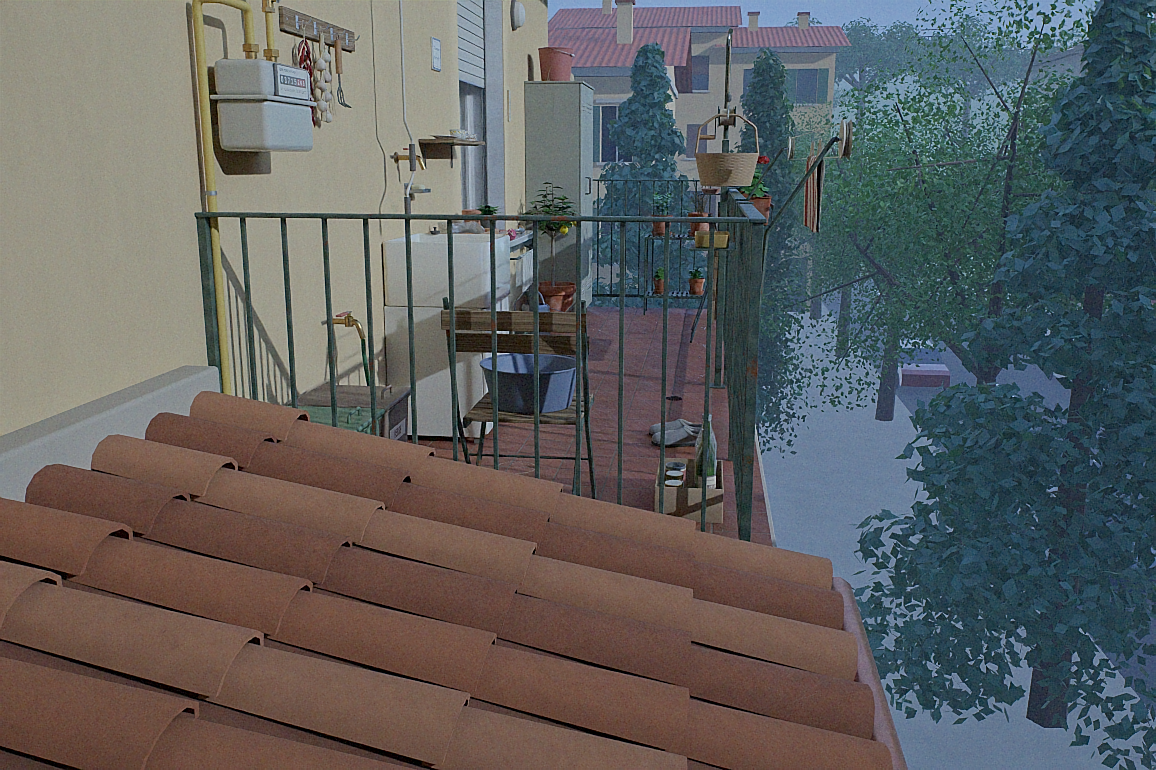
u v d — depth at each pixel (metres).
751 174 4.620
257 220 2.982
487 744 1.414
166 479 2.024
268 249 3.062
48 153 2.033
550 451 4.144
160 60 2.434
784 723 1.649
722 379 5.535
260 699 1.421
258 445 2.240
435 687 1.486
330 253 3.566
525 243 5.168
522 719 1.482
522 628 1.798
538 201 7.114
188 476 2.024
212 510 1.886
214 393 2.482
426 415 4.244
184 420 2.276
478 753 1.405
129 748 1.227
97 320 2.212
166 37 2.458
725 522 3.334
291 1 3.177
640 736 1.570
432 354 4.183
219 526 1.841
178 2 2.508
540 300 7.103
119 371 2.301
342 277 3.691
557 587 1.986
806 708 1.747
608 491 3.644
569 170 7.237
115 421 2.121
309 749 1.295
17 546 1.636
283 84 2.720
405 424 3.283
